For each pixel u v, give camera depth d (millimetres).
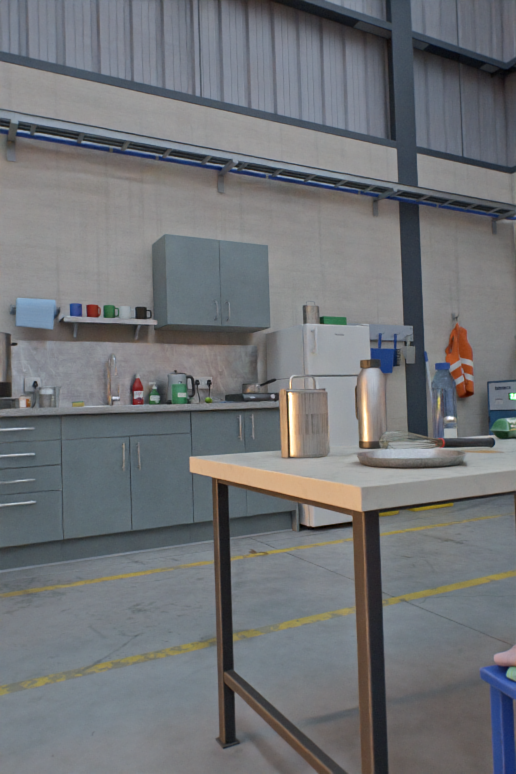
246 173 4581
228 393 4514
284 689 1830
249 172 4591
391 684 1840
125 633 2331
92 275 4087
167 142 4103
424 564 3183
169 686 1873
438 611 2465
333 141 5077
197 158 4358
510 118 6332
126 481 3572
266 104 5018
